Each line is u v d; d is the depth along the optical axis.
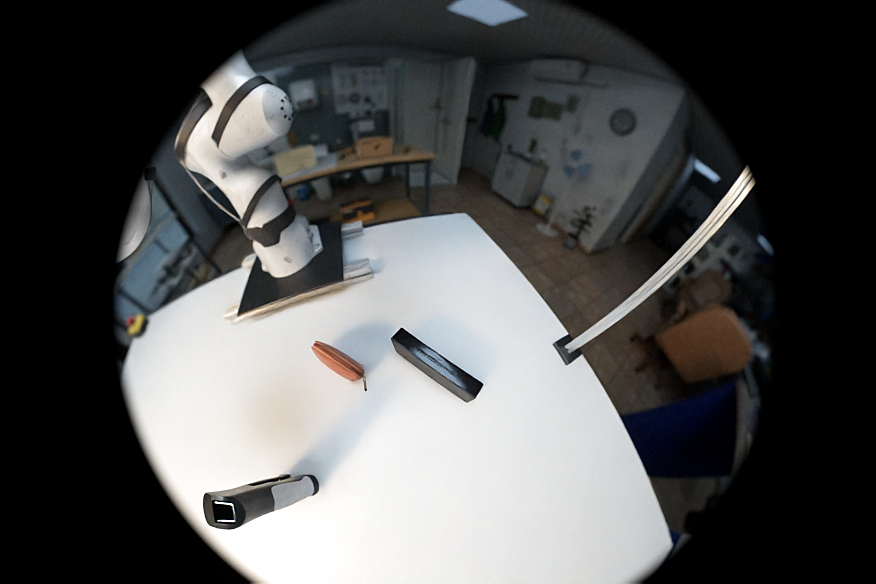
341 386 0.292
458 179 3.168
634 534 0.129
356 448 0.238
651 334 1.371
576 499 0.202
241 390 0.241
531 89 1.569
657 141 0.793
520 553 0.151
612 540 0.135
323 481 0.196
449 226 0.610
